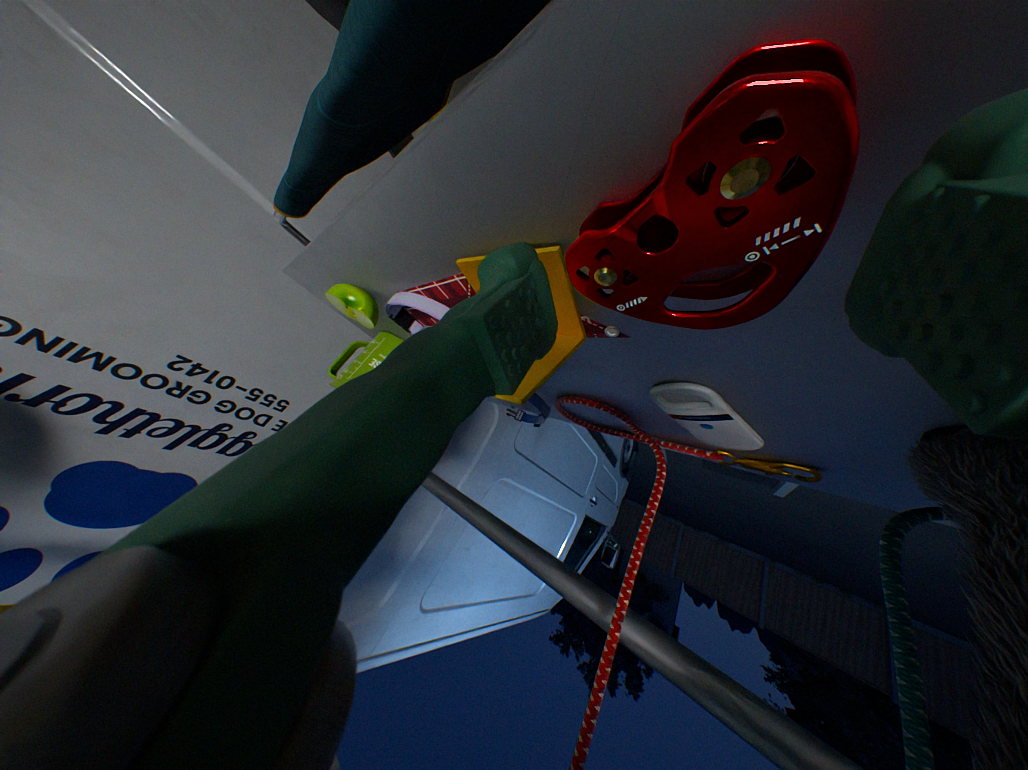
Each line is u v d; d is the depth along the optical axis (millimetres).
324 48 641
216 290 573
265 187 599
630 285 135
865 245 104
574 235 157
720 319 129
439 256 235
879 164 86
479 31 245
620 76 95
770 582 7648
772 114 79
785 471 279
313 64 630
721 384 213
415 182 177
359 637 1042
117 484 535
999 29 62
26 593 493
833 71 72
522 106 115
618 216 131
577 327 224
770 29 74
